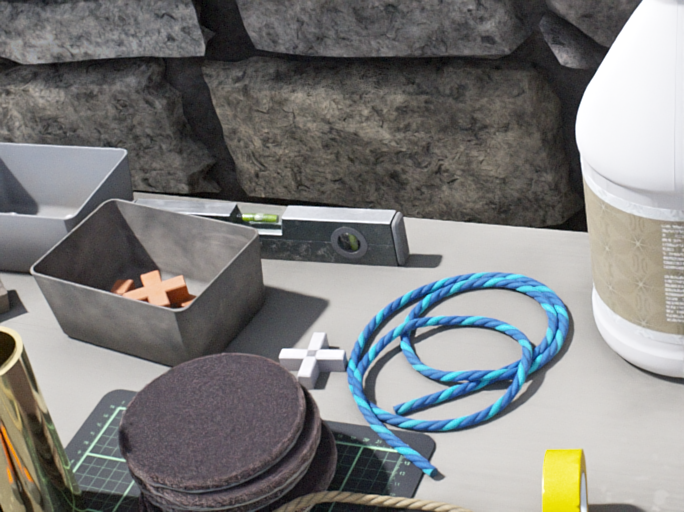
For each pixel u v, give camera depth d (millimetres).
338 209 1128
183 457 854
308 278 1126
